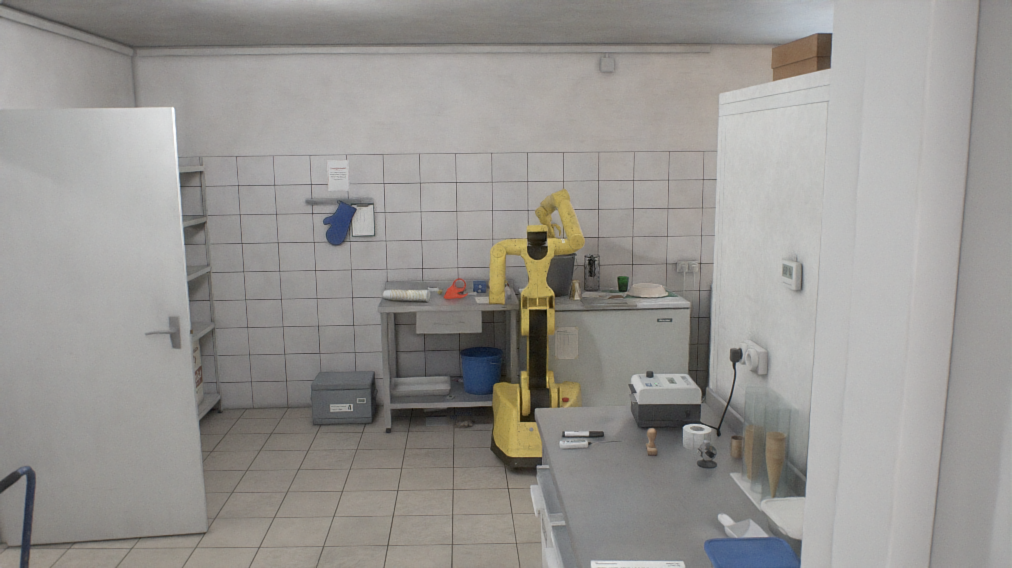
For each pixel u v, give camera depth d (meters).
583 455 2.352
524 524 3.758
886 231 0.187
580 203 5.412
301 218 5.319
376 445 4.805
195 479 3.628
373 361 5.518
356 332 5.476
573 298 4.999
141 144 3.345
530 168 5.351
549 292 4.527
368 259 5.393
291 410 5.478
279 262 5.363
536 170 5.355
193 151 5.207
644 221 5.459
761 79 5.343
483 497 4.061
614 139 5.356
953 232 0.176
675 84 5.316
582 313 4.862
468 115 5.272
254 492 4.142
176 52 5.069
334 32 4.633
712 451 2.251
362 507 3.956
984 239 0.169
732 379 2.640
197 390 5.139
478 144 5.309
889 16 0.183
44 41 3.978
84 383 3.473
